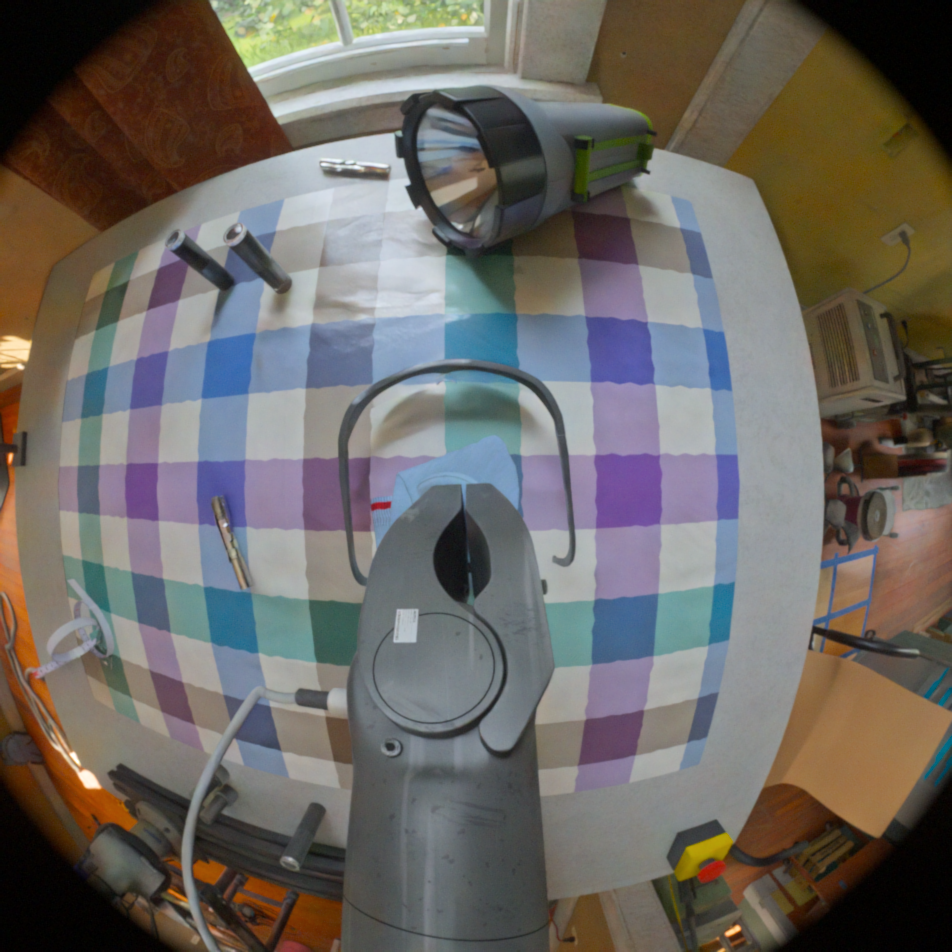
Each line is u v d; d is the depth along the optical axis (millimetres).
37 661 1084
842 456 780
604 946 491
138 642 300
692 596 303
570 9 227
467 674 96
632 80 353
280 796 293
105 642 297
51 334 320
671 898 614
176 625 301
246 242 228
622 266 316
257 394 312
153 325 316
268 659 299
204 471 309
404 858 59
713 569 304
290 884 249
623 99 400
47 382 317
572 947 691
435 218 301
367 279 315
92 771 286
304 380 312
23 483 310
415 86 374
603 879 285
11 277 434
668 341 312
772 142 381
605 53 309
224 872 636
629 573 304
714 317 314
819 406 812
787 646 300
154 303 318
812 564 304
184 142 310
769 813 1044
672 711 297
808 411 311
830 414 898
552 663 98
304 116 386
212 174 404
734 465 307
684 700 298
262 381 312
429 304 315
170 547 306
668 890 660
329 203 320
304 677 300
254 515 307
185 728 296
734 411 310
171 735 295
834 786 407
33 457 312
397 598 119
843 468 780
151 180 365
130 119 202
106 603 302
